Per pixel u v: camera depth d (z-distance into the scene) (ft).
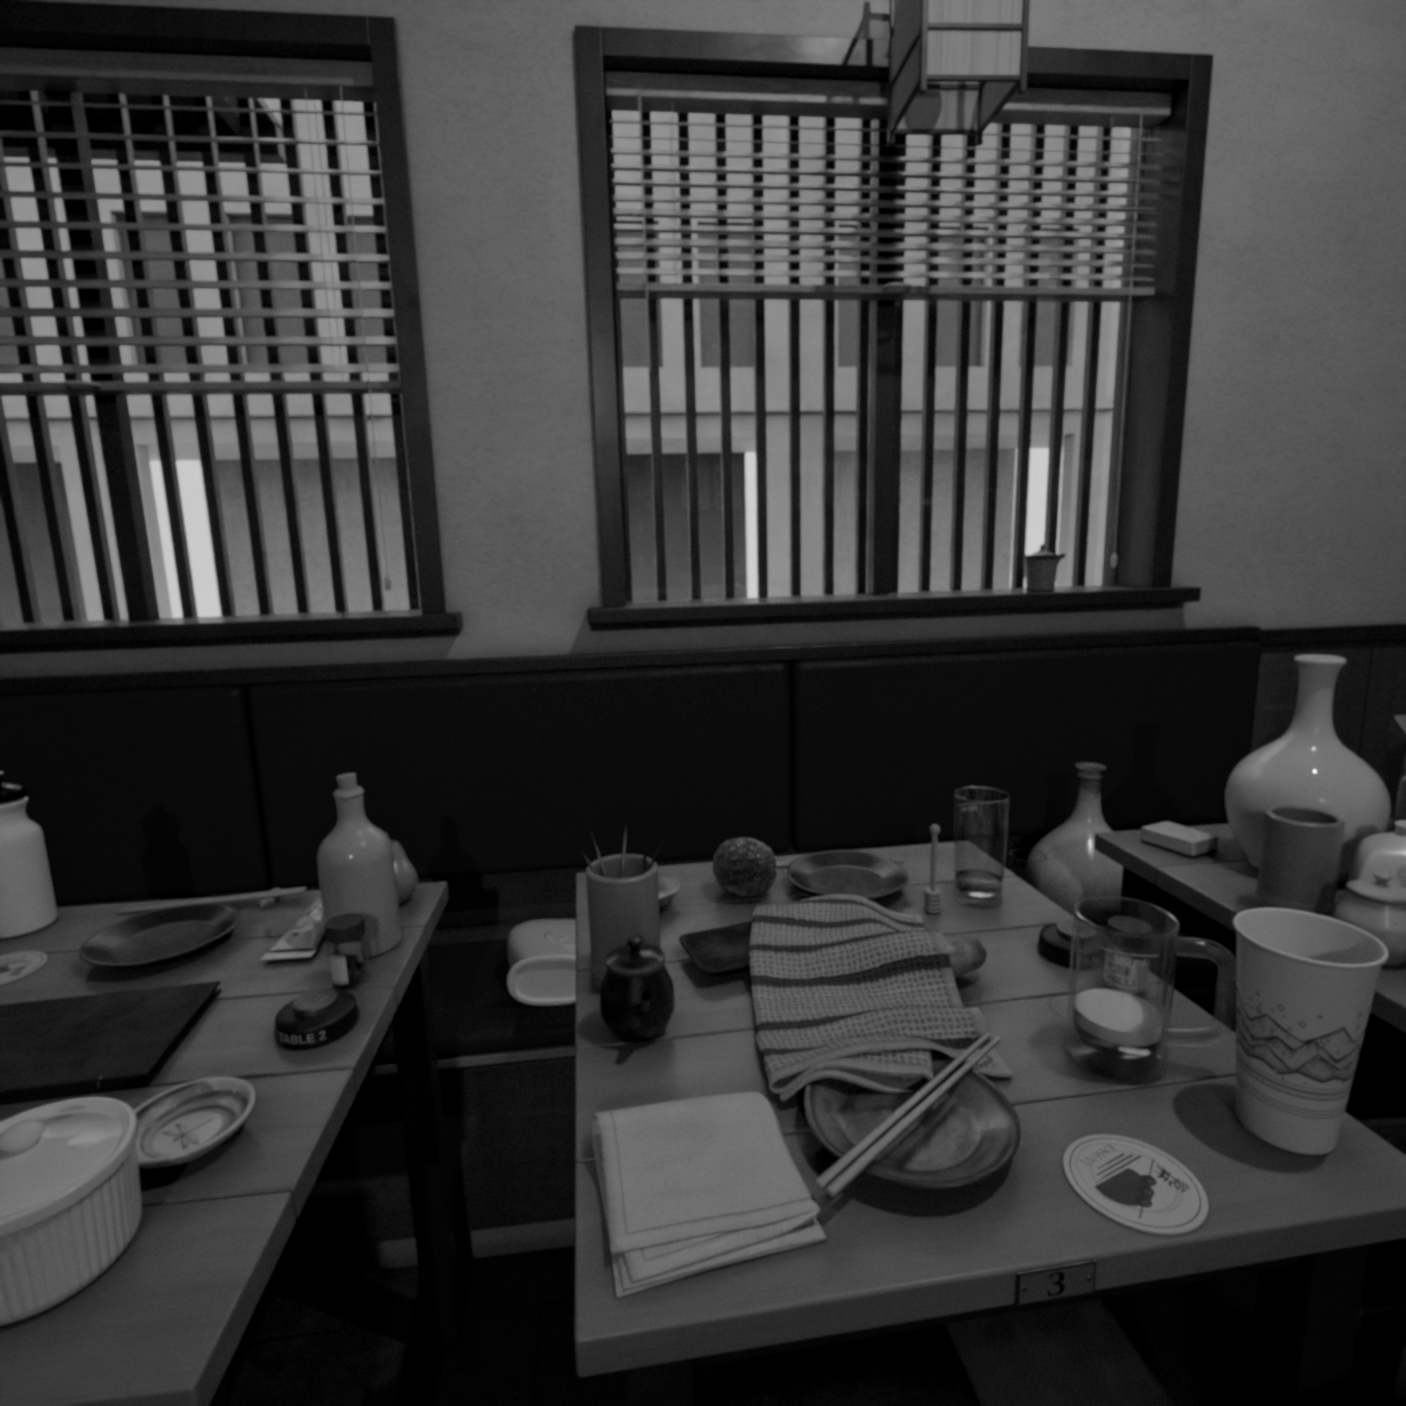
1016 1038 2.374
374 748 4.916
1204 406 5.334
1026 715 5.395
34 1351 1.504
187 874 4.916
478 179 4.581
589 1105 2.136
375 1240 4.169
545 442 4.877
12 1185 1.567
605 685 5.018
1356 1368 3.127
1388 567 5.708
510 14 4.455
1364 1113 4.804
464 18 4.432
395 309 4.619
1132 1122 2.016
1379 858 2.920
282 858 4.968
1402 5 5.025
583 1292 1.592
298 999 2.519
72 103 4.448
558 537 4.986
